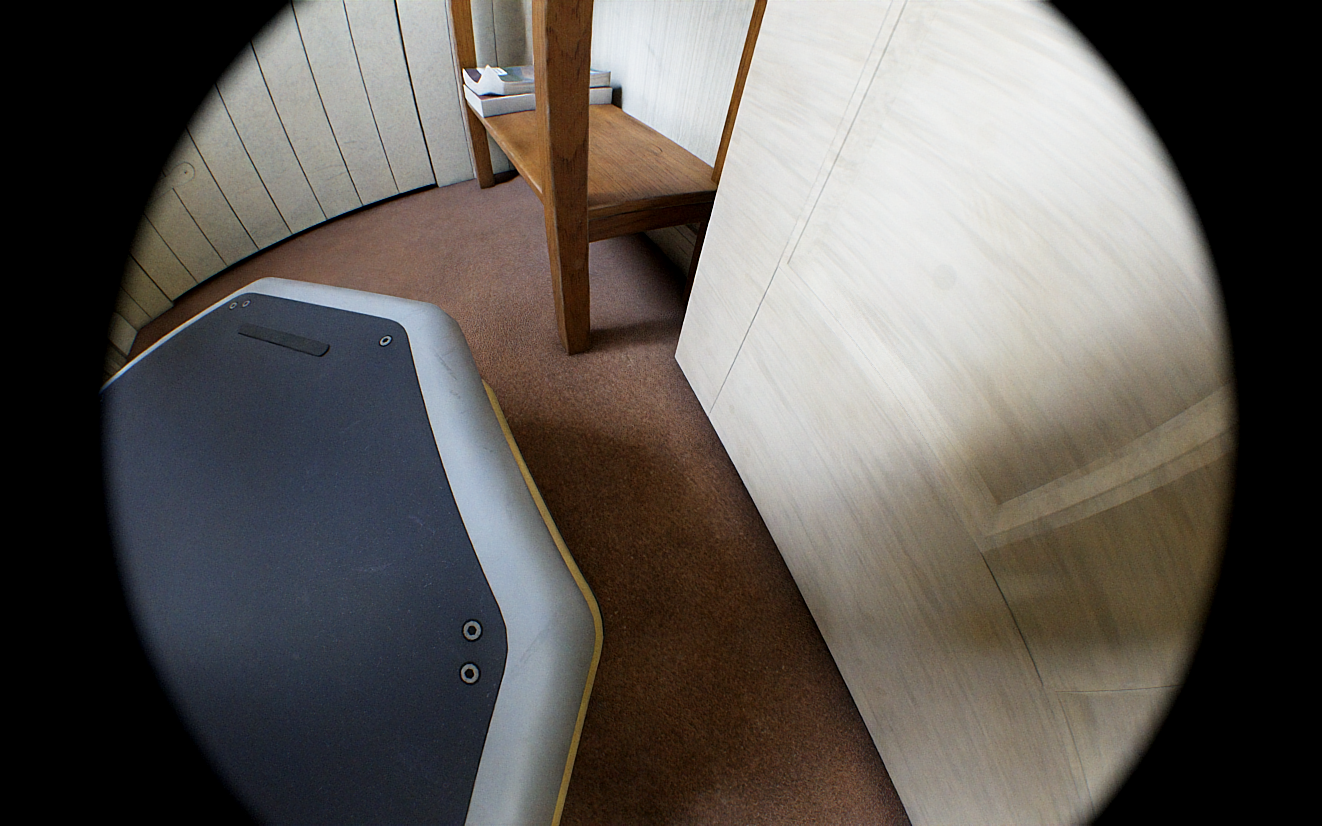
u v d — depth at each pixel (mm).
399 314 173
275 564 102
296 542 108
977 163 117
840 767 292
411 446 138
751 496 421
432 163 634
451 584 116
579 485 409
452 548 123
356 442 134
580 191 298
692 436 464
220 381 131
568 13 162
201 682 68
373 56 383
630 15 410
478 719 96
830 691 334
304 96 358
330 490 122
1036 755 128
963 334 159
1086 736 103
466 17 385
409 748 85
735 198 274
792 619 370
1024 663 142
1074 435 116
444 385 157
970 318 153
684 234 571
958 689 191
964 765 185
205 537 95
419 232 597
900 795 263
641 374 499
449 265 557
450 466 138
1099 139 66
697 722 306
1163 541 74
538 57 191
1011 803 140
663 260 638
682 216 397
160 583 77
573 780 261
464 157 667
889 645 255
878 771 290
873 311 210
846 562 288
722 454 458
